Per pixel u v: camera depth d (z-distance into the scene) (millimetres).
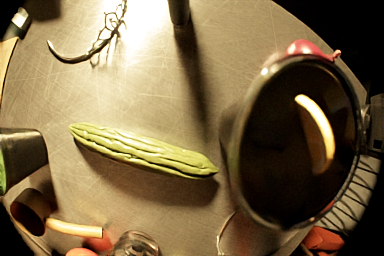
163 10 202
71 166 213
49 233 222
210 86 207
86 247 222
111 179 214
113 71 206
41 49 204
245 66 205
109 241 220
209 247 218
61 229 176
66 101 209
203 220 216
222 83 206
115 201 215
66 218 219
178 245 218
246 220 216
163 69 206
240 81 206
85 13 202
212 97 207
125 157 174
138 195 214
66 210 218
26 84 207
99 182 214
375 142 132
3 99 209
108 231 218
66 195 216
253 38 203
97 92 208
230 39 203
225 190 213
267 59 204
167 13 202
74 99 208
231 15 202
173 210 215
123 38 204
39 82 207
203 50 205
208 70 206
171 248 219
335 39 1064
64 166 213
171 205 215
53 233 222
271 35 202
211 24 203
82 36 204
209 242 218
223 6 201
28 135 176
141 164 175
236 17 202
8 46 198
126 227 217
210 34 203
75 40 204
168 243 218
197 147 210
